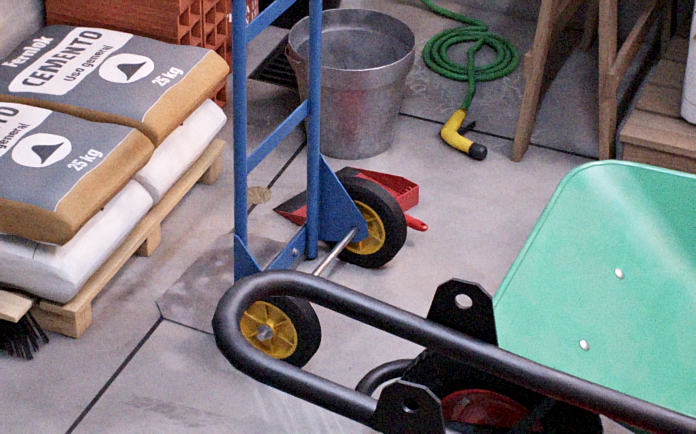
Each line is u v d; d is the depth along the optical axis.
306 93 4.077
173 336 3.604
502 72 4.454
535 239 2.894
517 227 3.935
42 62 3.876
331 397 1.962
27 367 3.517
